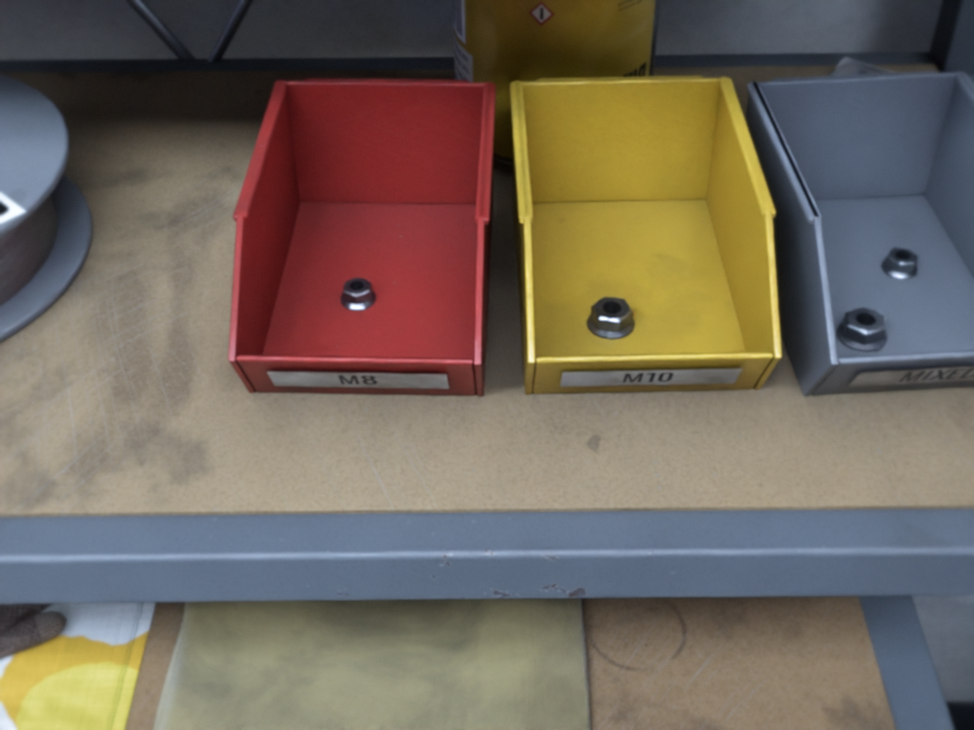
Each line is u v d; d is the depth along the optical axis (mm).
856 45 809
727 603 926
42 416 538
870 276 600
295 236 628
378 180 639
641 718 854
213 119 721
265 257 565
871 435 526
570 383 527
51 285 598
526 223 517
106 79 756
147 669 886
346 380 523
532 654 880
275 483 508
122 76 759
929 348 561
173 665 887
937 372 519
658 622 913
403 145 625
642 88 604
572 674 870
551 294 592
